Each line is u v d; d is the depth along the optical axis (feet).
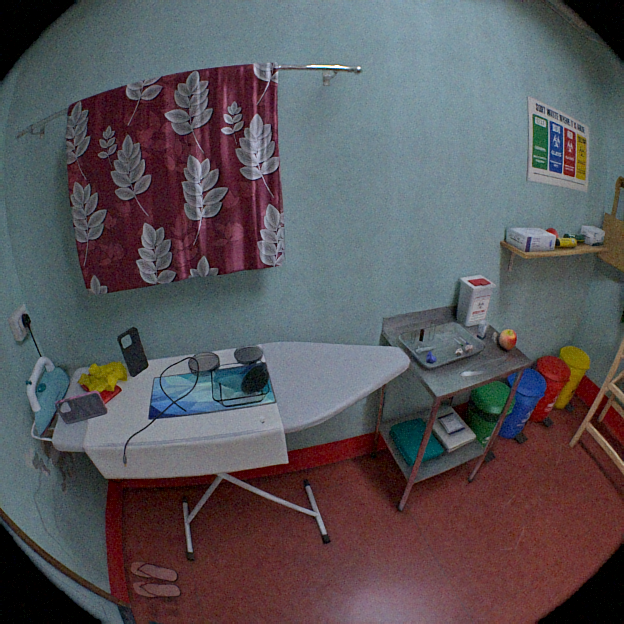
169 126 2.394
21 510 1.464
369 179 3.480
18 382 2.423
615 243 4.557
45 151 2.268
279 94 2.830
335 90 2.941
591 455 4.535
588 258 5.283
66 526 2.250
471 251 4.278
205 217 2.869
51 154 2.319
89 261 2.669
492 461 5.126
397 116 3.219
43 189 2.448
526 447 5.242
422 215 3.841
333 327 4.194
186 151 2.537
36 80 1.726
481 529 3.909
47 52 1.555
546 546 3.146
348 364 3.342
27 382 2.225
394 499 4.720
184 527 4.111
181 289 3.452
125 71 2.226
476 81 3.182
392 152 3.400
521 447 5.271
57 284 2.947
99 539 2.890
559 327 5.872
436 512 4.384
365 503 4.695
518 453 5.159
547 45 2.986
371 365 3.317
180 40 2.254
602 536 2.572
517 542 3.464
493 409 4.727
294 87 2.831
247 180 2.801
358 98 3.034
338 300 4.043
